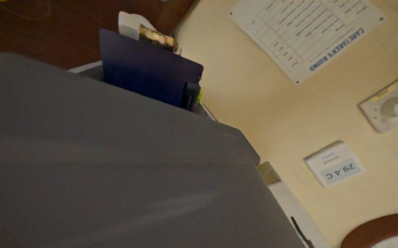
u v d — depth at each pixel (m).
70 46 0.183
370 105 0.175
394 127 0.164
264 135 0.271
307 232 0.183
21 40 0.134
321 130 0.221
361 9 0.159
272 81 0.243
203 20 0.277
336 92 0.200
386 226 0.177
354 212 0.215
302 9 0.194
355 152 0.201
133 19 0.056
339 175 0.206
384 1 0.144
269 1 0.213
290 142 0.250
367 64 0.172
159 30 0.270
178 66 0.061
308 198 0.252
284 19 0.210
